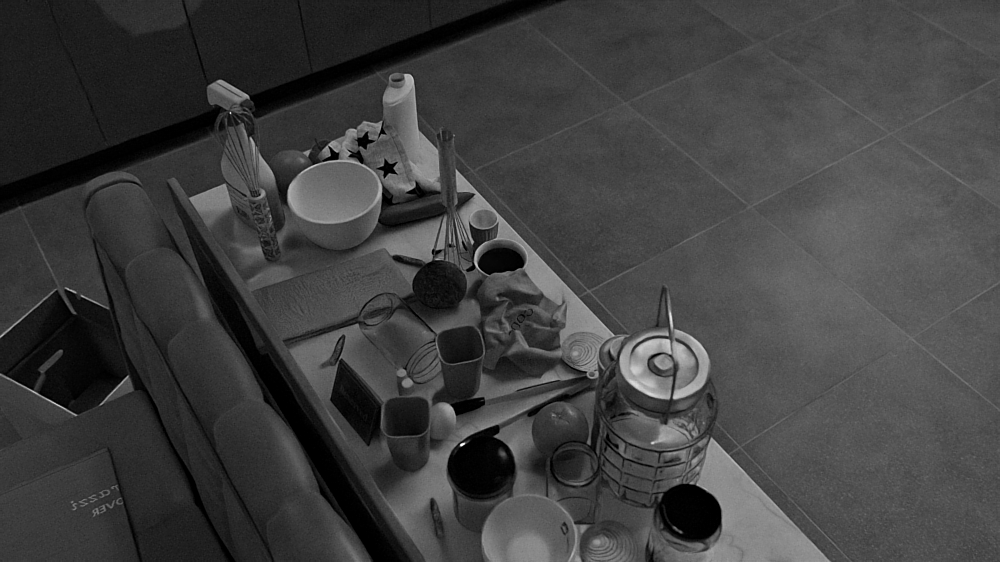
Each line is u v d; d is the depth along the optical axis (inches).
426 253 61.94
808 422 92.52
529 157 118.45
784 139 120.51
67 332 90.00
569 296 59.45
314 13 117.73
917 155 118.34
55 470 69.50
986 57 131.65
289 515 46.41
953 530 85.05
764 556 48.00
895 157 118.12
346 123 122.94
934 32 135.68
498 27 137.19
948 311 101.73
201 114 121.01
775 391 94.94
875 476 88.61
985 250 107.61
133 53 107.81
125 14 104.48
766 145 119.76
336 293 59.17
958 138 120.42
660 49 133.46
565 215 111.61
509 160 118.09
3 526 66.61
